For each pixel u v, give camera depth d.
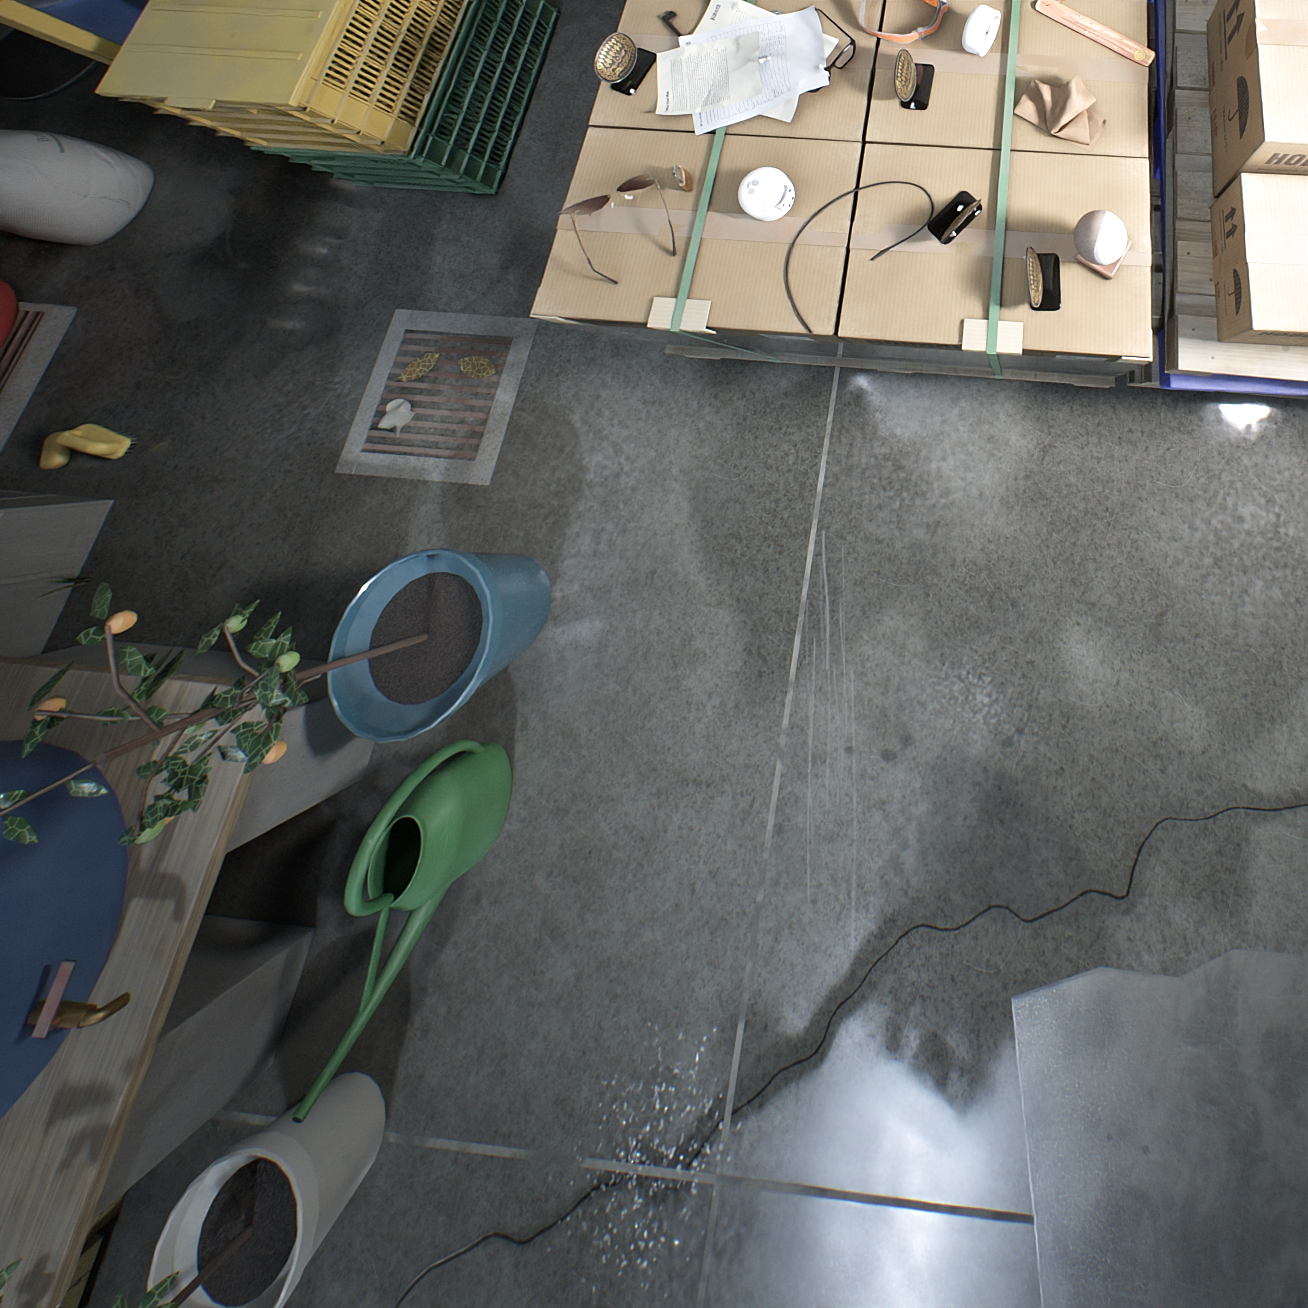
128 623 0.897
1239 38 1.252
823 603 1.581
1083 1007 1.331
